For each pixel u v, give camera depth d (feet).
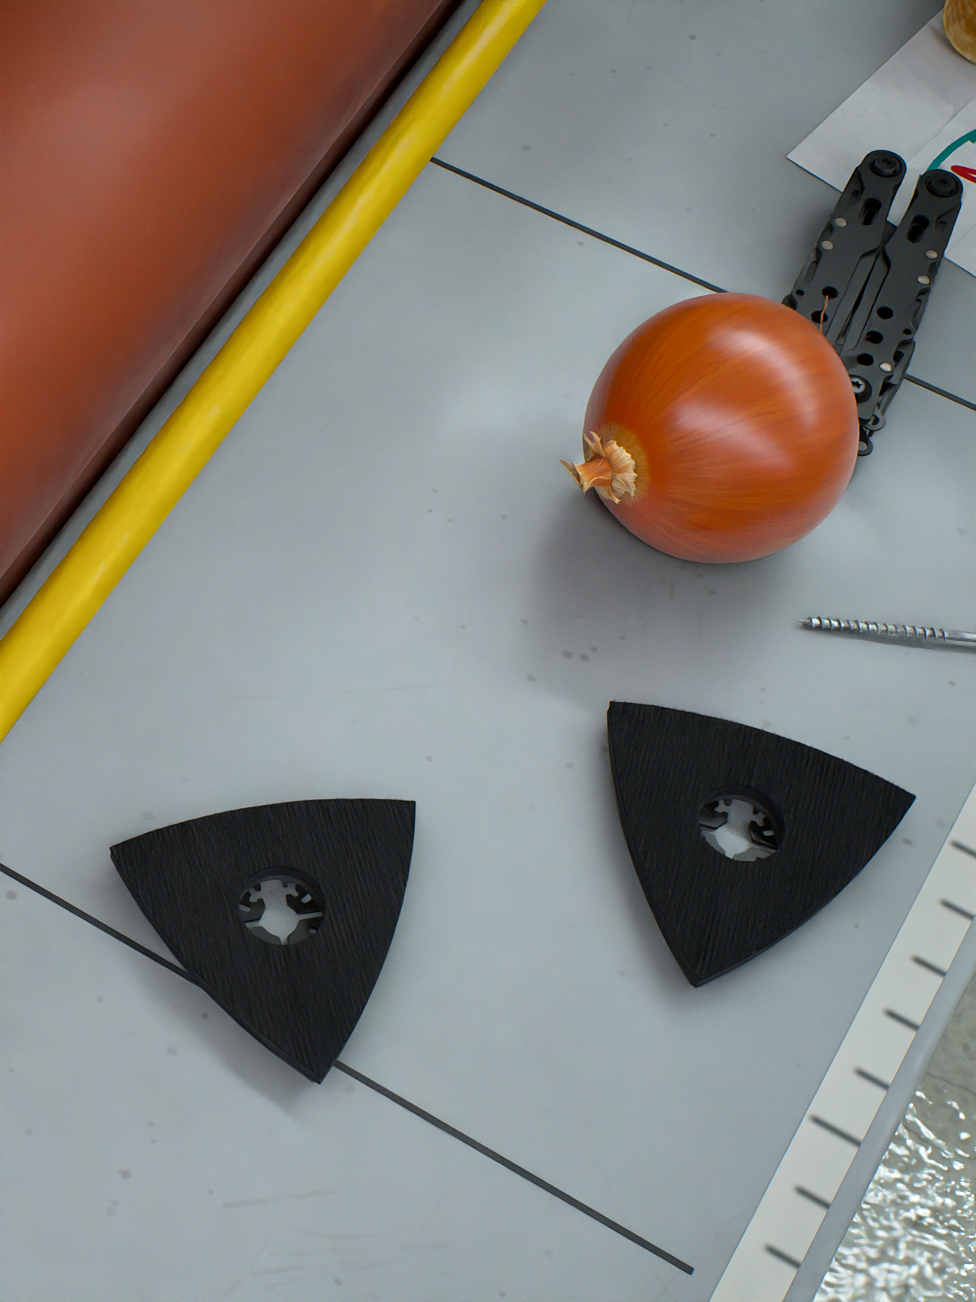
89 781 2.421
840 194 2.773
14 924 2.346
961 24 2.855
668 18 2.914
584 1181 2.208
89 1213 2.203
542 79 2.869
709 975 2.266
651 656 2.478
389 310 2.705
